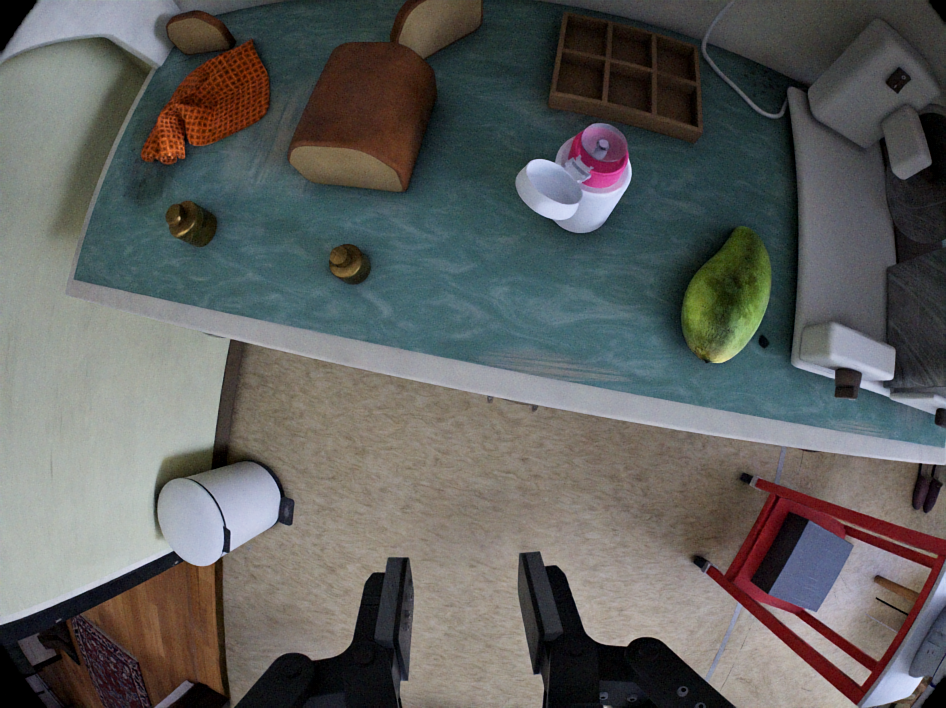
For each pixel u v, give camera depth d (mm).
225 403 1201
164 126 359
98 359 662
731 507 1164
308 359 1254
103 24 262
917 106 214
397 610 101
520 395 361
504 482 1202
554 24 390
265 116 393
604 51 371
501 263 368
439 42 376
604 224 367
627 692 79
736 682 1092
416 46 362
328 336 371
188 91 374
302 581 1195
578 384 359
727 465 1177
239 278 377
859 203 338
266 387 1252
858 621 1072
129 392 773
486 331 363
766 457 1172
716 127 372
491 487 1202
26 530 416
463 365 364
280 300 373
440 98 385
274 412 1244
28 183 377
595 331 360
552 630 93
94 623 1193
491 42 390
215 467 1171
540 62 385
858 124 305
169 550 933
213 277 378
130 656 1172
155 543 870
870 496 1130
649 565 1160
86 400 633
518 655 1149
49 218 457
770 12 293
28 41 131
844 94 279
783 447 1170
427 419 1225
